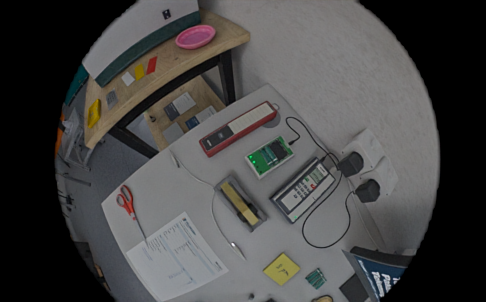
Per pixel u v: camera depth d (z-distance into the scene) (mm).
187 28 435
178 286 389
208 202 462
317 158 459
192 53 411
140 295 919
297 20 271
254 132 516
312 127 514
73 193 1152
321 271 403
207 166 489
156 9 281
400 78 160
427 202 181
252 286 396
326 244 426
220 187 419
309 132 513
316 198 430
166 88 508
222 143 467
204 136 513
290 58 391
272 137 512
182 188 472
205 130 519
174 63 402
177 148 504
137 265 399
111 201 455
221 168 487
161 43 438
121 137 514
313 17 231
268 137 512
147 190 469
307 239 432
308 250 423
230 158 495
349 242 423
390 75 179
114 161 1259
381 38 139
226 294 387
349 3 129
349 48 223
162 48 428
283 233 439
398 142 241
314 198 430
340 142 430
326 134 469
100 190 1183
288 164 490
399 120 214
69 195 1131
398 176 276
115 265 988
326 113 414
